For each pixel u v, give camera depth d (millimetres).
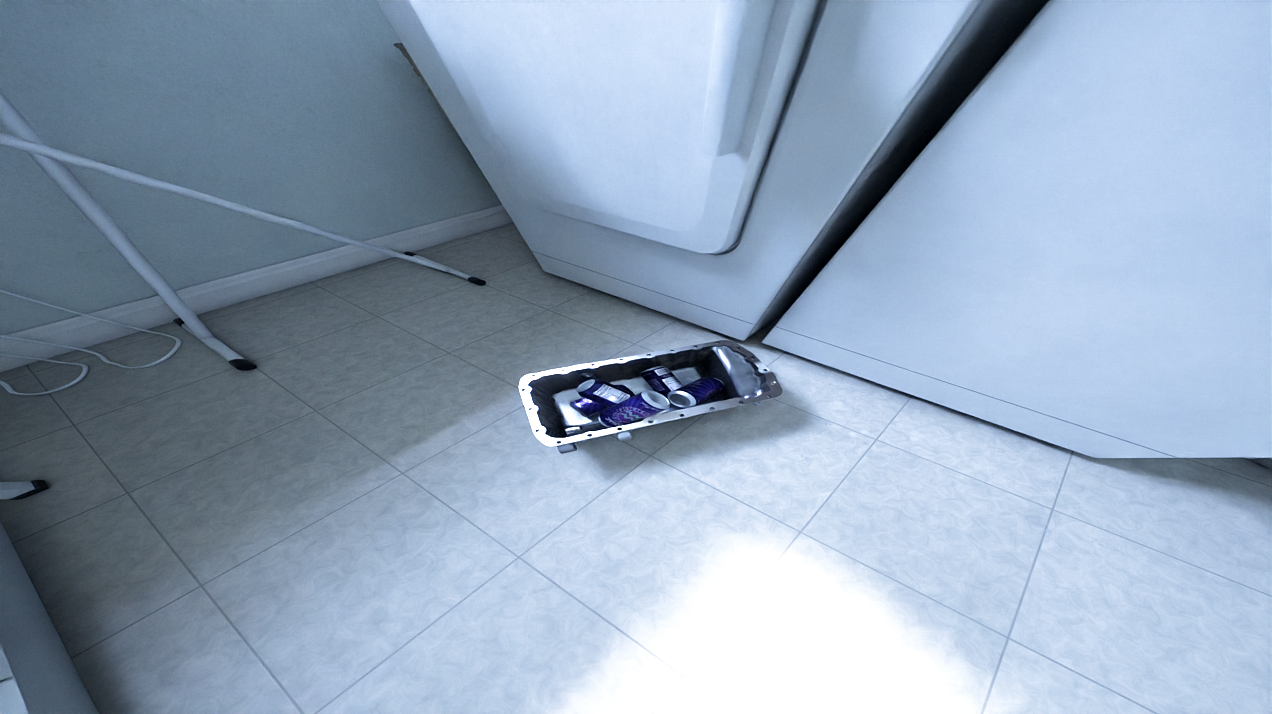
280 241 803
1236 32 170
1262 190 213
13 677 353
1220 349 311
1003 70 218
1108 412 446
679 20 247
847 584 448
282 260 836
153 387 655
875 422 624
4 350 656
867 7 211
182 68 542
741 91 261
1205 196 227
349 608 423
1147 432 447
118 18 479
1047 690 381
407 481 535
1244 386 332
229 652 393
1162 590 449
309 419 611
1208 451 428
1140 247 269
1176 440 436
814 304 526
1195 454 443
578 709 366
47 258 607
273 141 667
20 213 554
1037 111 227
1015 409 532
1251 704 376
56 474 535
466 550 469
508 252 1025
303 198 766
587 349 744
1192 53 181
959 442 598
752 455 575
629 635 409
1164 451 464
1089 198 256
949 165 278
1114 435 481
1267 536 497
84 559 455
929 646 406
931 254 358
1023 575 458
